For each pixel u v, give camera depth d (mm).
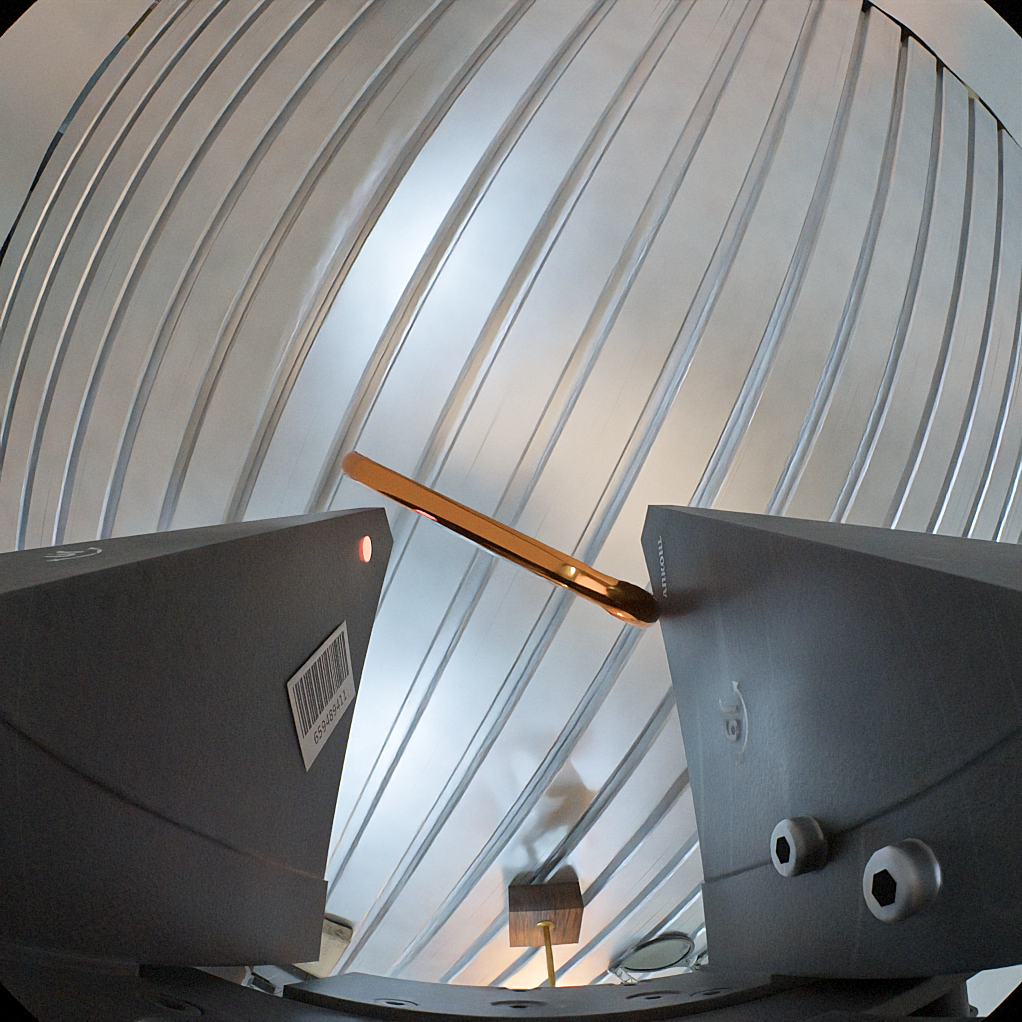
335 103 175
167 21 154
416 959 253
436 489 205
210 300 188
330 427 200
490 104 179
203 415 208
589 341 209
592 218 189
